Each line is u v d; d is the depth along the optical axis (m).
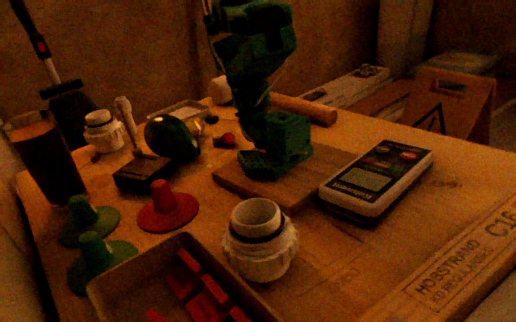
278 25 0.348
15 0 0.977
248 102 0.481
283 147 0.444
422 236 0.359
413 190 0.422
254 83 0.470
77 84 1.104
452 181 0.422
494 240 0.268
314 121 0.629
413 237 0.360
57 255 0.445
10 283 0.320
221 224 0.436
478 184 0.409
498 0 2.286
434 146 0.492
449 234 0.355
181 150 0.563
